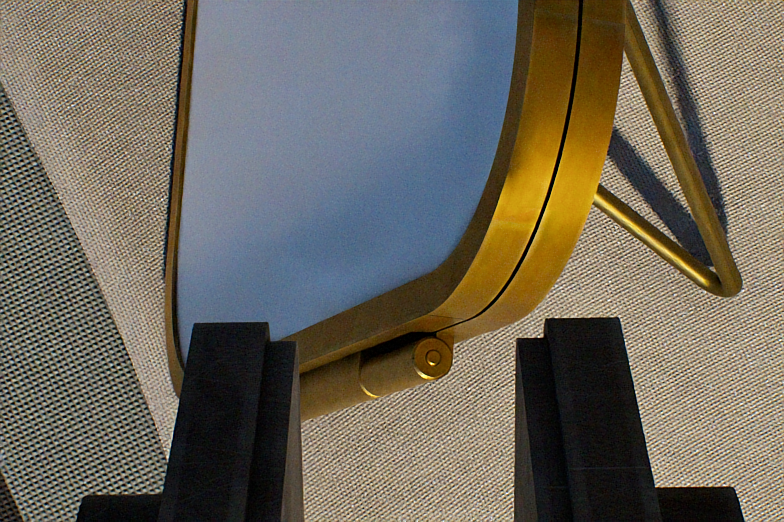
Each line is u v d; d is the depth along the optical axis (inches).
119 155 13.19
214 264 11.97
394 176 9.20
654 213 13.10
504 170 7.90
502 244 8.05
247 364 5.84
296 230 10.51
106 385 13.00
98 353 13.04
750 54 13.27
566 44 7.84
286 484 5.50
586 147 7.91
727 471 12.80
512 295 8.31
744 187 13.12
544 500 5.29
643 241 12.77
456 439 12.85
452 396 12.90
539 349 6.01
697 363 12.92
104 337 13.05
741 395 12.88
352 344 9.38
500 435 12.86
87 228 13.10
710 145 13.17
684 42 13.30
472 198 8.28
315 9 10.65
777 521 12.74
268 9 11.51
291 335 10.26
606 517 5.13
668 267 13.04
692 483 12.79
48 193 13.23
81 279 13.12
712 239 12.26
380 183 9.37
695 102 13.22
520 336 12.97
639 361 12.93
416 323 8.74
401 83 9.26
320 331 9.82
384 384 9.27
